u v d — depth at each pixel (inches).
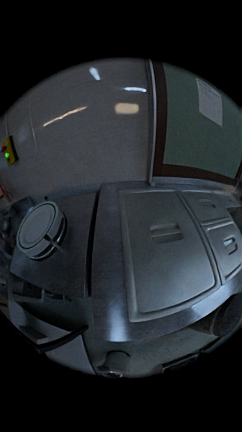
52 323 19.03
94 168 18.94
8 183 14.36
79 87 4.39
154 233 12.92
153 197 17.88
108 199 18.04
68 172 18.54
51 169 16.89
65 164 16.93
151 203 16.85
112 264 10.68
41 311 21.92
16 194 18.43
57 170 17.50
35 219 12.84
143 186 20.34
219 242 10.78
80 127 11.70
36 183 18.34
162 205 16.45
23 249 8.50
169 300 7.42
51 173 17.64
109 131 13.32
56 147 13.47
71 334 12.13
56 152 14.30
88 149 15.53
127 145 15.80
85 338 17.53
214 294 6.18
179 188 19.46
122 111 10.34
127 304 7.65
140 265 10.46
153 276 9.49
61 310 26.12
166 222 14.11
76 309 28.10
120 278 9.60
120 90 6.57
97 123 11.75
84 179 20.63
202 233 12.04
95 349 13.12
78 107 8.26
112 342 17.53
